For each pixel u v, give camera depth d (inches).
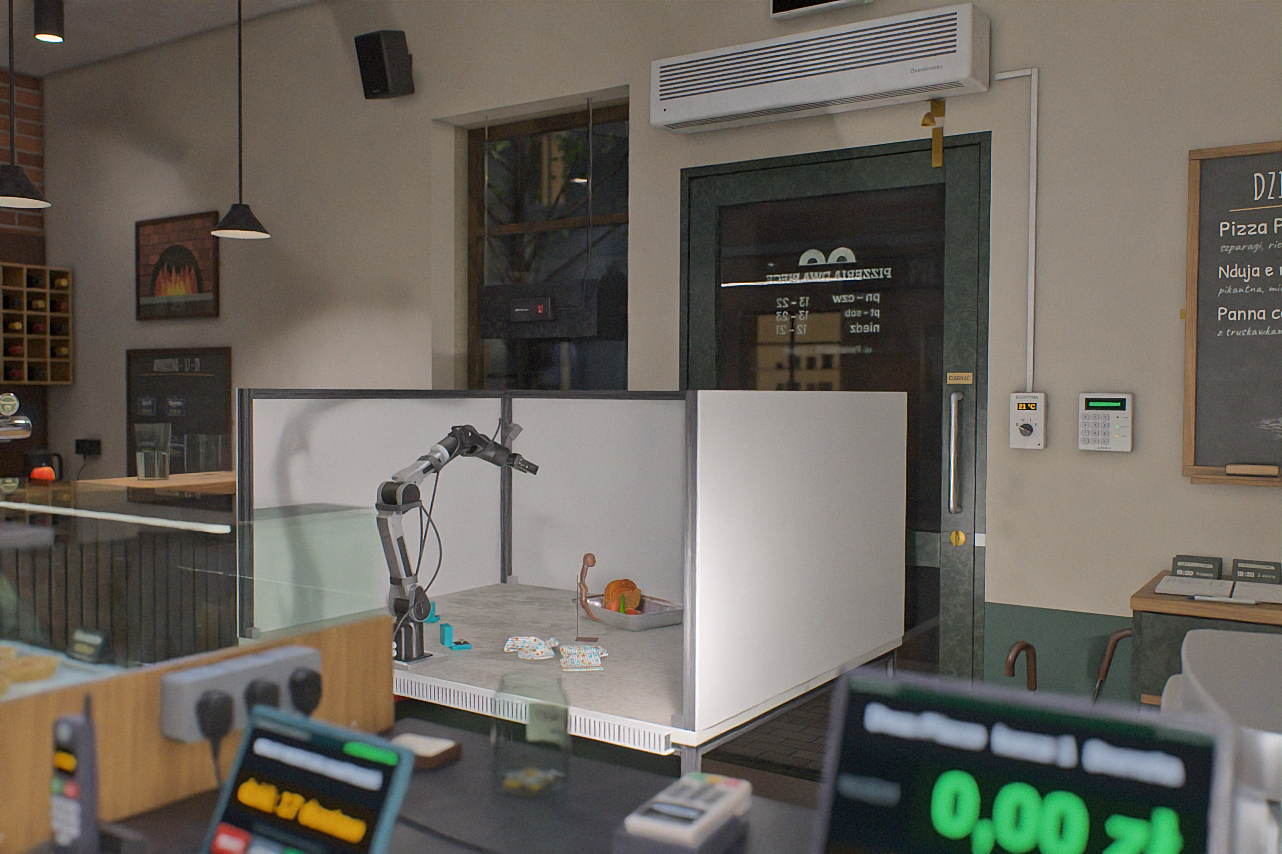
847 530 109.58
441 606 137.47
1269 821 60.06
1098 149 114.92
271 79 185.74
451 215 170.07
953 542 122.91
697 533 86.75
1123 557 114.43
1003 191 120.30
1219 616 93.87
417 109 167.59
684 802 49.52
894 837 32.26
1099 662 115.92
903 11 125.97
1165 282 111.72
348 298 176.68
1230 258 108.11
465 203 172.62
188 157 198.50
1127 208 113.52
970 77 114.97
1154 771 29.46
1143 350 112.97
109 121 211.63
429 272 166.95
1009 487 120.61
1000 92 120.25
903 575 122.06
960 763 32.05
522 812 53.07
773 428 96.38
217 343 195.09
